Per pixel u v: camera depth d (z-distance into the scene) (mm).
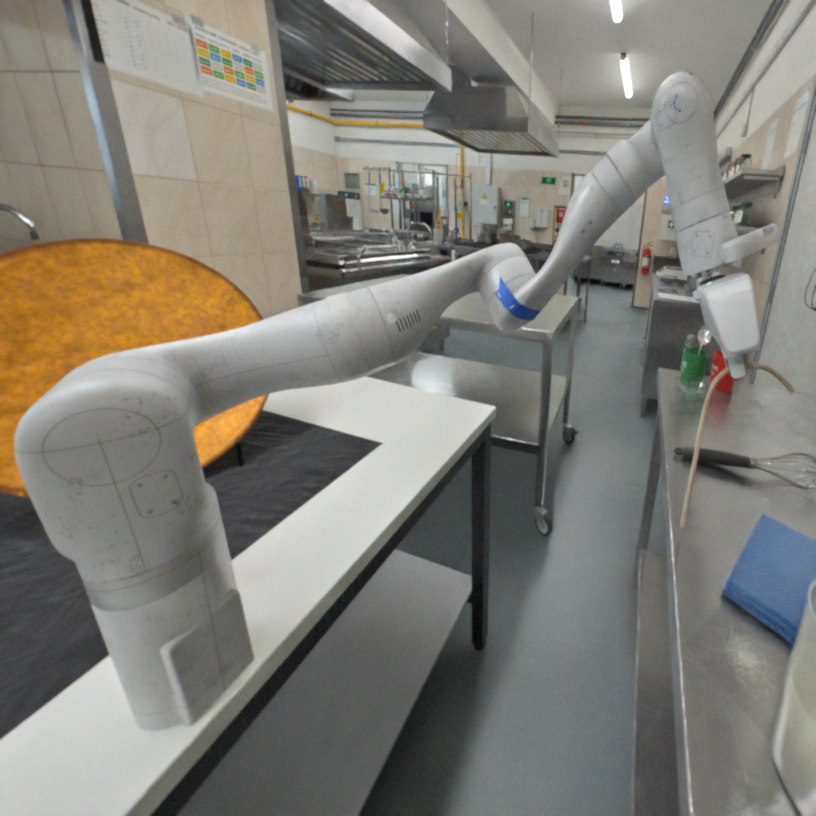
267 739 788
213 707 370
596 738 1028
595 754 997
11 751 329
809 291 1707
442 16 3170
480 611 1158
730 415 962
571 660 1207
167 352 340
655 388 2775
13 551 500
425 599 1103
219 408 375
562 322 1646
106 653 403
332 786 733
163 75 1305
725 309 378
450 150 7040
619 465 2232
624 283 8937
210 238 1508
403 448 798
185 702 347
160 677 337
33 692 367
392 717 841
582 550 1621
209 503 344
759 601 447
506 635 1260
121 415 278
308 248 2566
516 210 6998
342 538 570
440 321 1506
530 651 1220
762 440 855
